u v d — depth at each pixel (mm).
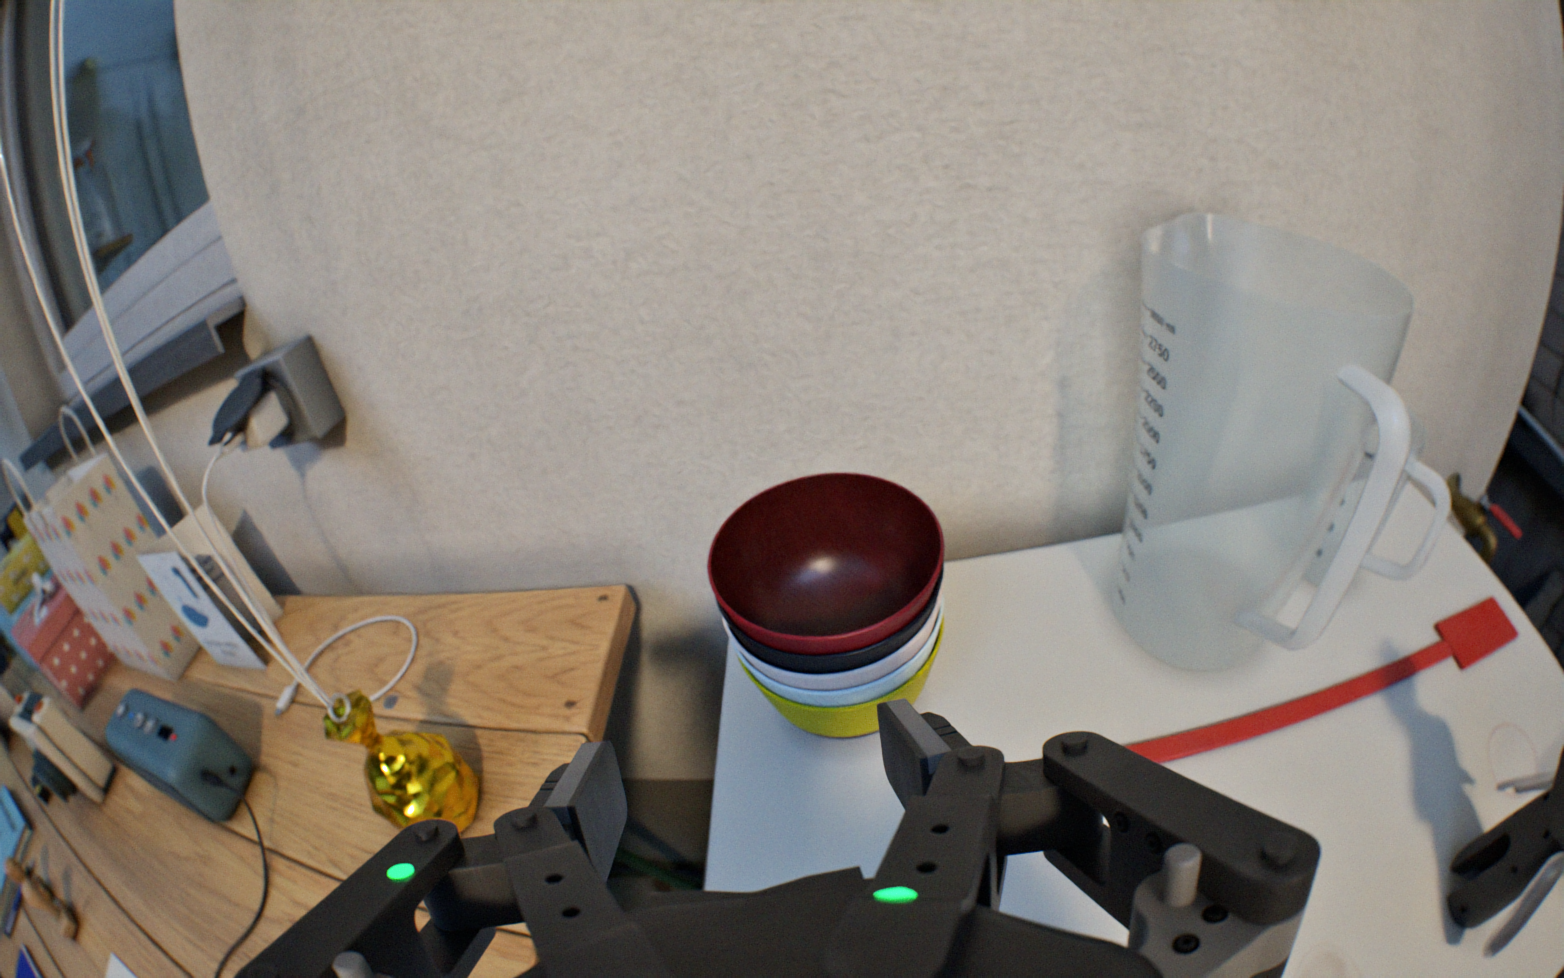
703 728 618
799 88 288
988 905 69
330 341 365
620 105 291
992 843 72
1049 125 292
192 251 418
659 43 272
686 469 426
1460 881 111
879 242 336
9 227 299
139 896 164
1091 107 284
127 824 217
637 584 491
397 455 422
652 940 56
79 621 352
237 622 417
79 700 318
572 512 449
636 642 535
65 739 206
